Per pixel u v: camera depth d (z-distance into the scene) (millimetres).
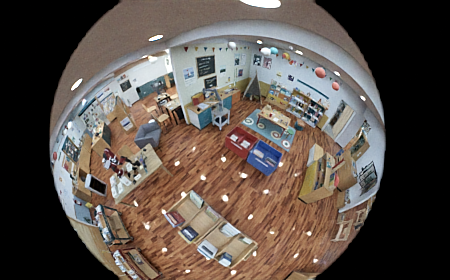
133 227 1401
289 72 3218
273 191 2113
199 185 2324
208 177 2454
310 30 212
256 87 4758
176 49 1756
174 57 1873
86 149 2403
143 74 4987
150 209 1841
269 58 3416
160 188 2231
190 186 2304
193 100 2956
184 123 3763
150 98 5653
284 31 392
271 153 2410
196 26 784
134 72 4382
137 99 5678
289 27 329
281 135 3075
